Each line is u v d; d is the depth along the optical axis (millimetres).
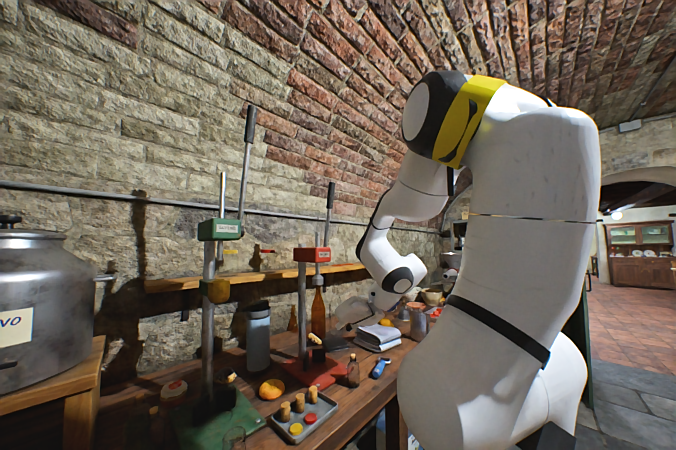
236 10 670
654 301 4420
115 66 630
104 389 641
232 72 795
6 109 540
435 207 404
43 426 497
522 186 184
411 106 257
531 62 1183
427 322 966
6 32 493
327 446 487
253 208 1069
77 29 550
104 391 632
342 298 1493
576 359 239
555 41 1068
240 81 830
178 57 691
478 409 172
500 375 179
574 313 1866
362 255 602
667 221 5599
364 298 606
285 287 1172
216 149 914
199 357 859
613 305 4236
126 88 667
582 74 1301
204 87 782
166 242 802
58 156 615
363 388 668
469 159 247
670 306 4036
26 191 571
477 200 224
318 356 807
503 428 173
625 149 1867
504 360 181
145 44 634
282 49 810
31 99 560
